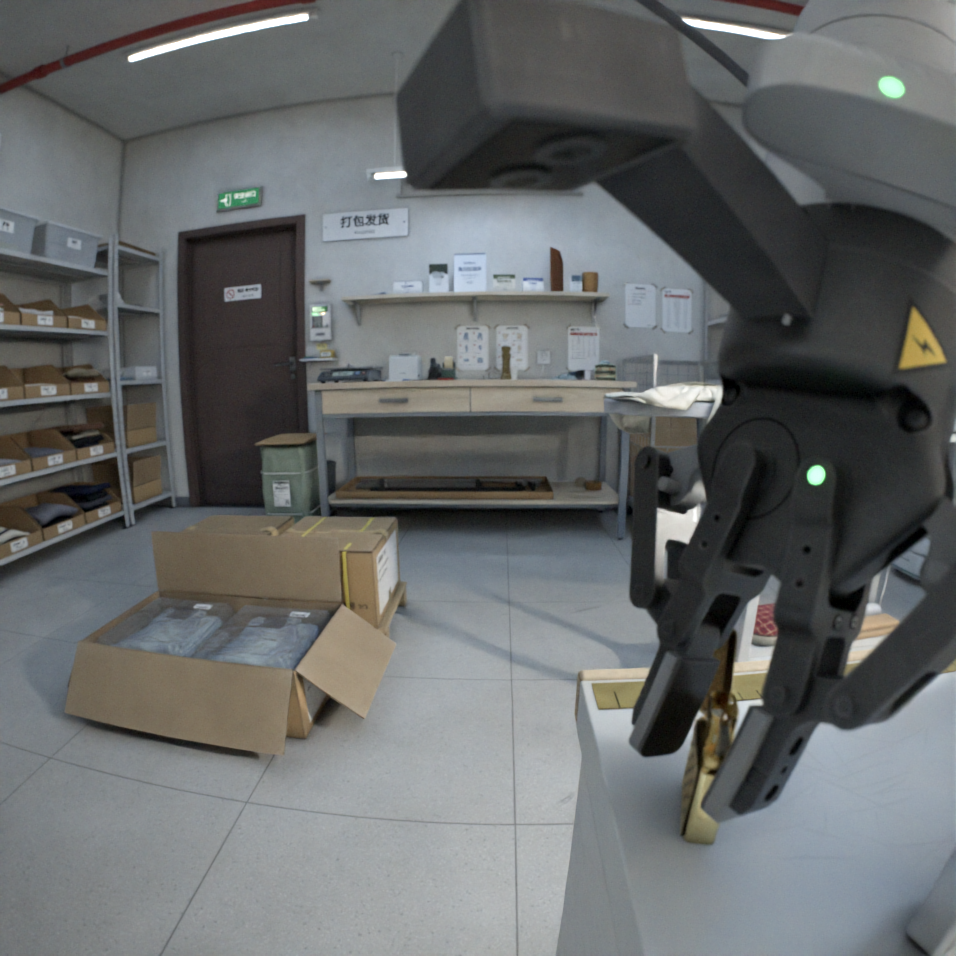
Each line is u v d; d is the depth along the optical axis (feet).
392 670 5.386
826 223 0.366
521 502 9.886
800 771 0.558
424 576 8.111
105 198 10.438
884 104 0.234
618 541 9.741
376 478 11.717
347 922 2.457
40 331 8.149
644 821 0.514
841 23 0.358
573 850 0.781
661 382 11.477
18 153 7.482
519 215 10.866
